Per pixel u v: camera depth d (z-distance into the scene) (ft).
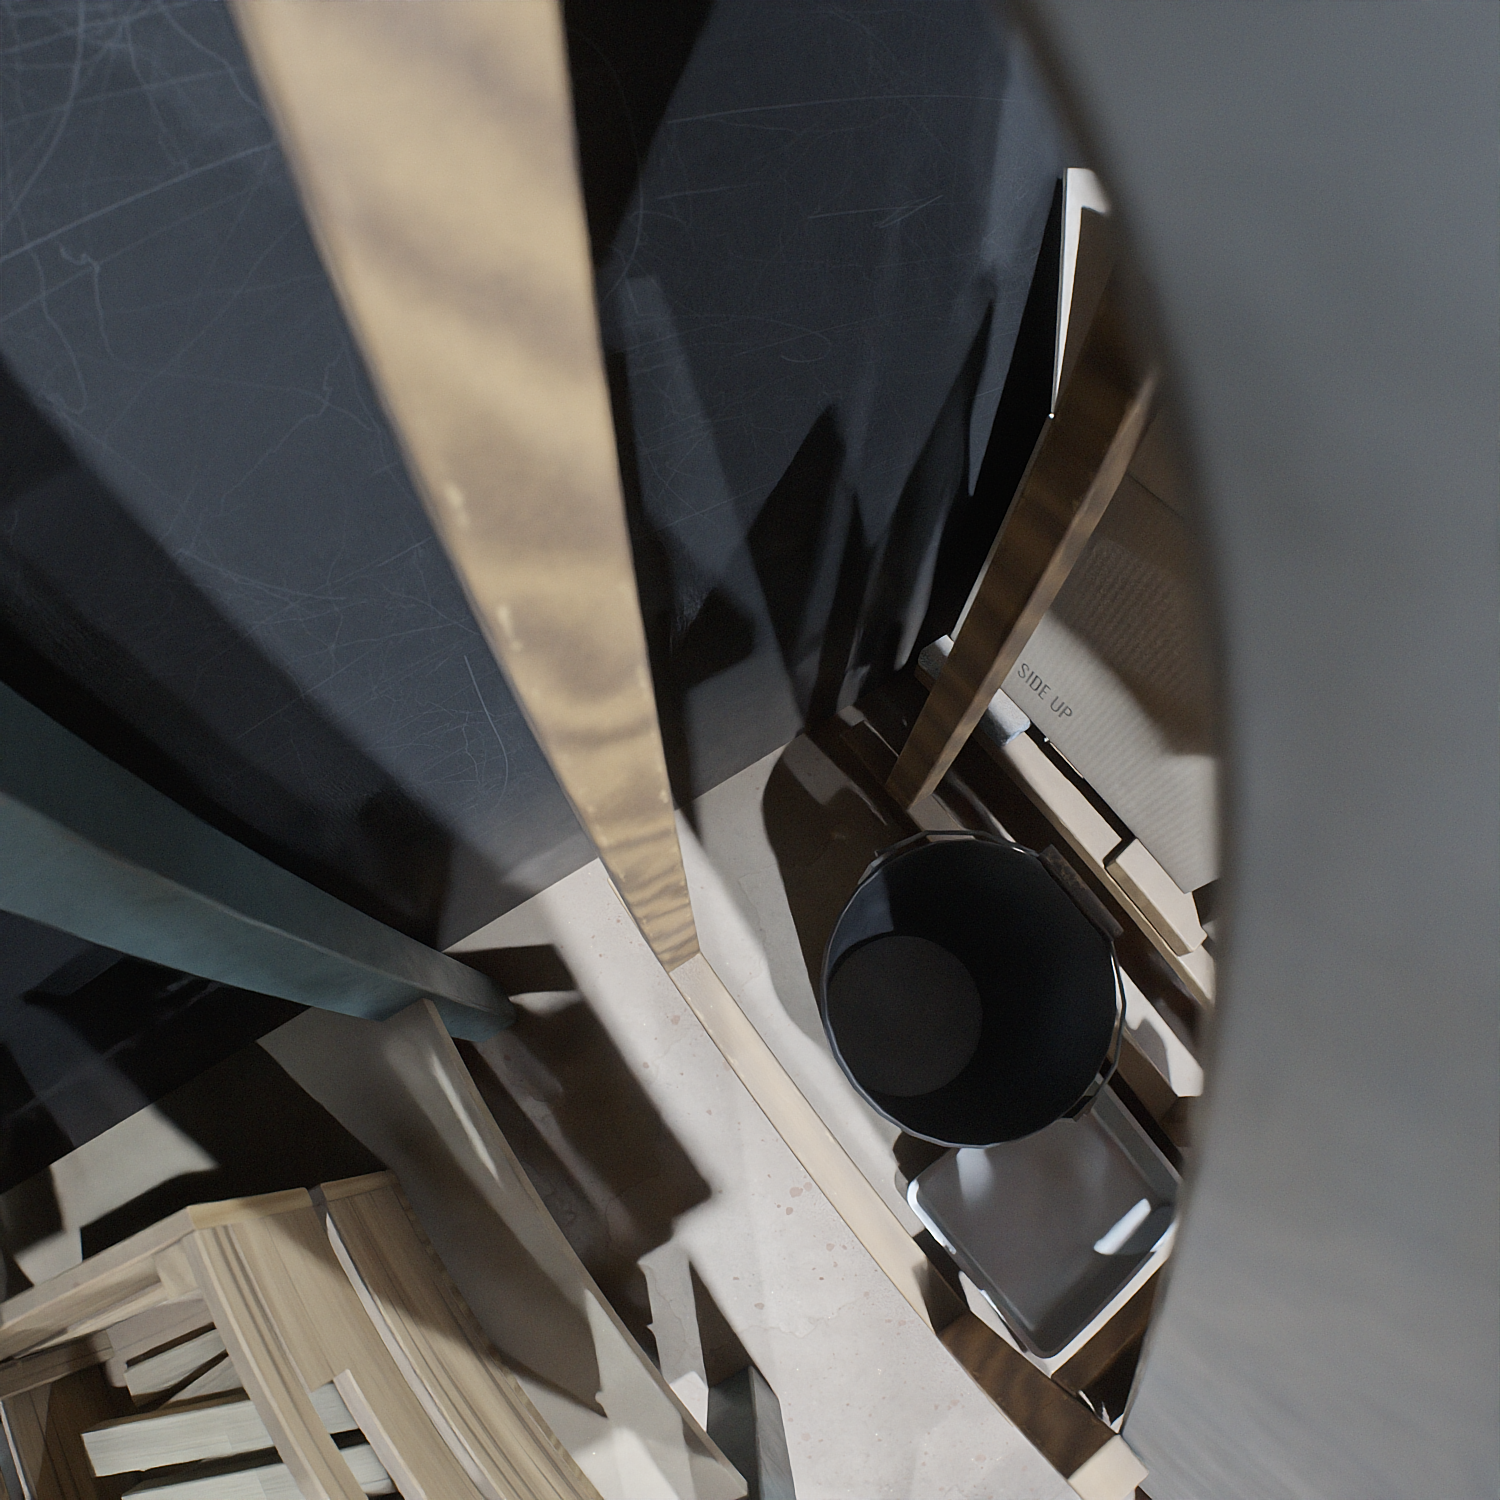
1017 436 1.721
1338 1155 0.166
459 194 0.229
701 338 0.925
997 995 1.930
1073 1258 1.624
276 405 0.625
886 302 1.056
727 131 0.648
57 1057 1.145
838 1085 1.940
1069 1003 1.556
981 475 1.786
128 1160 1.107
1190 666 1.368
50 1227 0.981
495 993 1.922
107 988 1.127
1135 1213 1.678
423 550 0.941
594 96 0.535
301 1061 1.282
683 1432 0.937
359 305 0.248
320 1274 0.752
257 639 0.853
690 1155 1.832
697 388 1.005
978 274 1.104
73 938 0.962
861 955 2.110
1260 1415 0.284
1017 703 2.030
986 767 2.498
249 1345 0.531
